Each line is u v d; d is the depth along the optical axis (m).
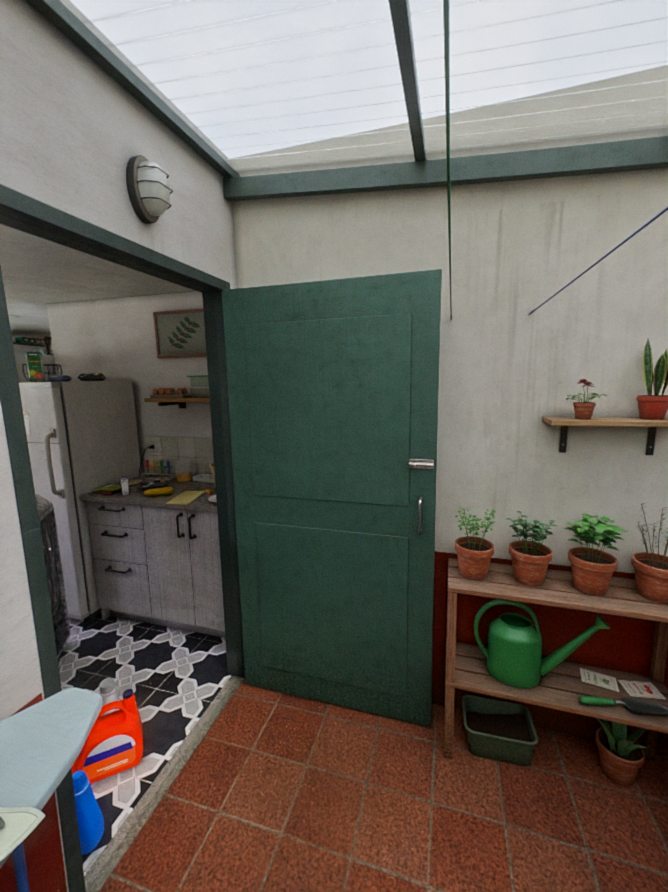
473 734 1.670
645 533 1.582
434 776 1.616
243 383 1.823
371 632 1.831
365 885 1.284
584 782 1.591
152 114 1.372
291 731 1.828
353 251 1.734
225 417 1.927
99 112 1.173
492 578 1.627
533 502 1.683
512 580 1.610
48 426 2.403
